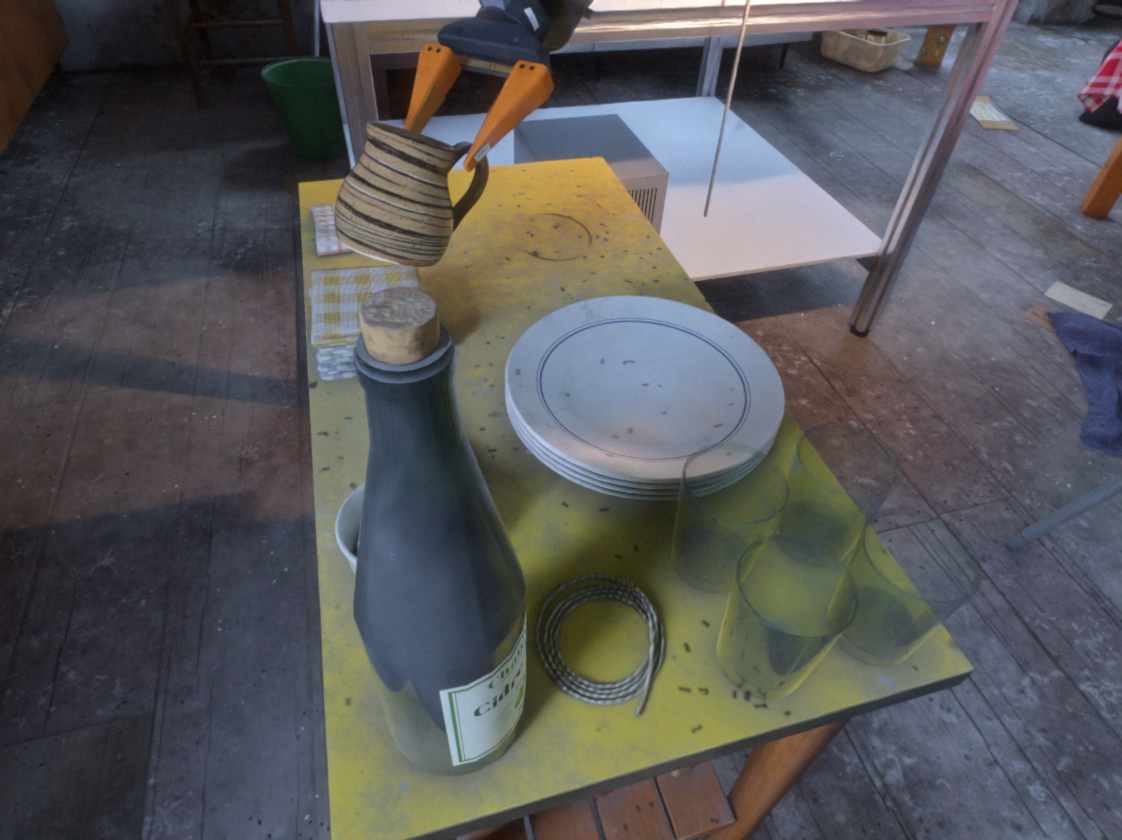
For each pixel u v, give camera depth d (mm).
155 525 1368
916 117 3031
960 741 1137
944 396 1738
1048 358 1868
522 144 1772
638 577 514
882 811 1057
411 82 3078
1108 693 1205
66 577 1279
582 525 545
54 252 2023
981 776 1099
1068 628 1291
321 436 600
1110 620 1306
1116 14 4283
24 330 1770
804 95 3163
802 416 1666
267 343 1773
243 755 1075
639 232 866
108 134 2585
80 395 1614
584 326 669
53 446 1501
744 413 593
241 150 2534
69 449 1499
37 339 1748
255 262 2030
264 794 1037
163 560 1313
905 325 1944
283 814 1019
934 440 1627
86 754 1066
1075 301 2060
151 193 2289
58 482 1435
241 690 1145
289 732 1101
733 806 778
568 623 485
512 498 561
